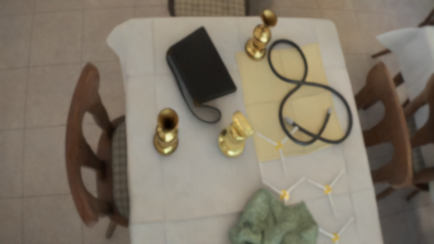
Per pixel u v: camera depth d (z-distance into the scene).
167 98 1.136
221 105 1.168
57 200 1.651
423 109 1.556
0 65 1.786
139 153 1.063
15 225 1.564
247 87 1.208
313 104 1.245
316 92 1.263
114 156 1.315
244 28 1.282
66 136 0.983
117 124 1.376
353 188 1.179
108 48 1.957
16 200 1.601
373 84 1.350
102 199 1.181
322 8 2.389
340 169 1.190
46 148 1.714
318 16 2.357
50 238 1.588
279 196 1.115
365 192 1.184
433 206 2.103
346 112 1.267
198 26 1.243
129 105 1.102
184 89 1.158
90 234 1.639
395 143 1.278
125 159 1.316
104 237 1.650
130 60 1.149
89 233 1.640
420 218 2.054
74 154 0.987
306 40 1.327
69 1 1.997
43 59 1.853
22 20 1.895
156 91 1.136
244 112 1.178
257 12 2.200
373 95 1.368
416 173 1.542
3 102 1.730
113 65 1.933
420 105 1.476
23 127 1.717
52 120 1.765
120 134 1.342
